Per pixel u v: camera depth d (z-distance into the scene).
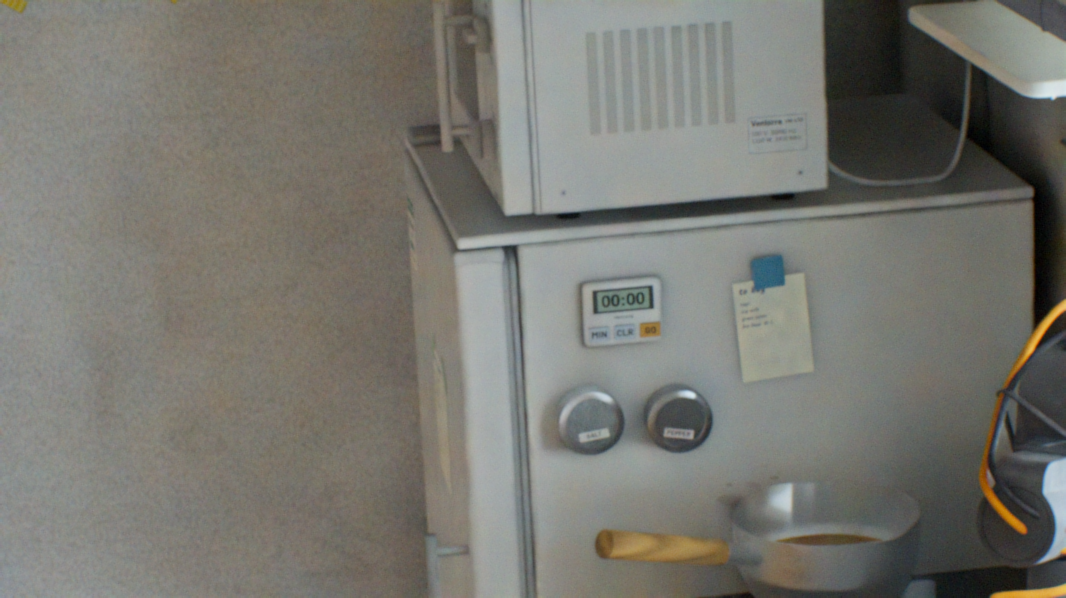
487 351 3.148
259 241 3.744
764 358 3.182
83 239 3.713
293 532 3.847
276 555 3.852
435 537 3.224
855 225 3.166
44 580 3.819
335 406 3.812
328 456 3.828
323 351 3.791
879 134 3.444
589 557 3.221
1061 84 2.063
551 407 3.172
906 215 3.171
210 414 3.792
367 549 3.867
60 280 3.723
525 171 3.113
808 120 3.139
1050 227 3.243
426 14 3.699
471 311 3.134
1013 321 3.217
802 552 2.911
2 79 3.650
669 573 3.238
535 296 3.139
